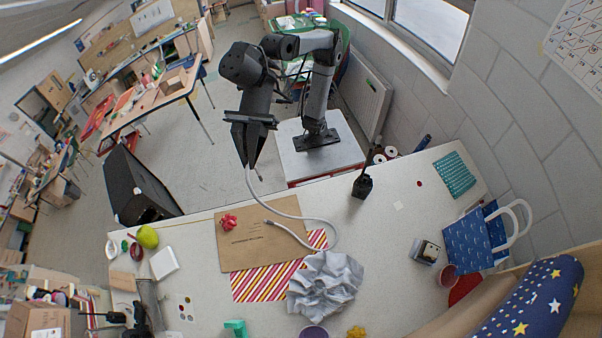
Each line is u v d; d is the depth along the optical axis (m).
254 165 0.432
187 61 1.508
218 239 0.606
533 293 0.128
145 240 0.514
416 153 0.760
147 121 2.239
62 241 1.141
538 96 0.293
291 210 0.657
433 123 0.988
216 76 2.600
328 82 0.625
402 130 1.329
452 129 0.849
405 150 1.359
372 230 0.615
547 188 0.315
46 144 1.899
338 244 0.599
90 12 1.983
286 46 0.366
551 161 0.289
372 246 0.588
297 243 0.600
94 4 1.700
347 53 1.312
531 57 0.260
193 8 2.306
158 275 0.504
